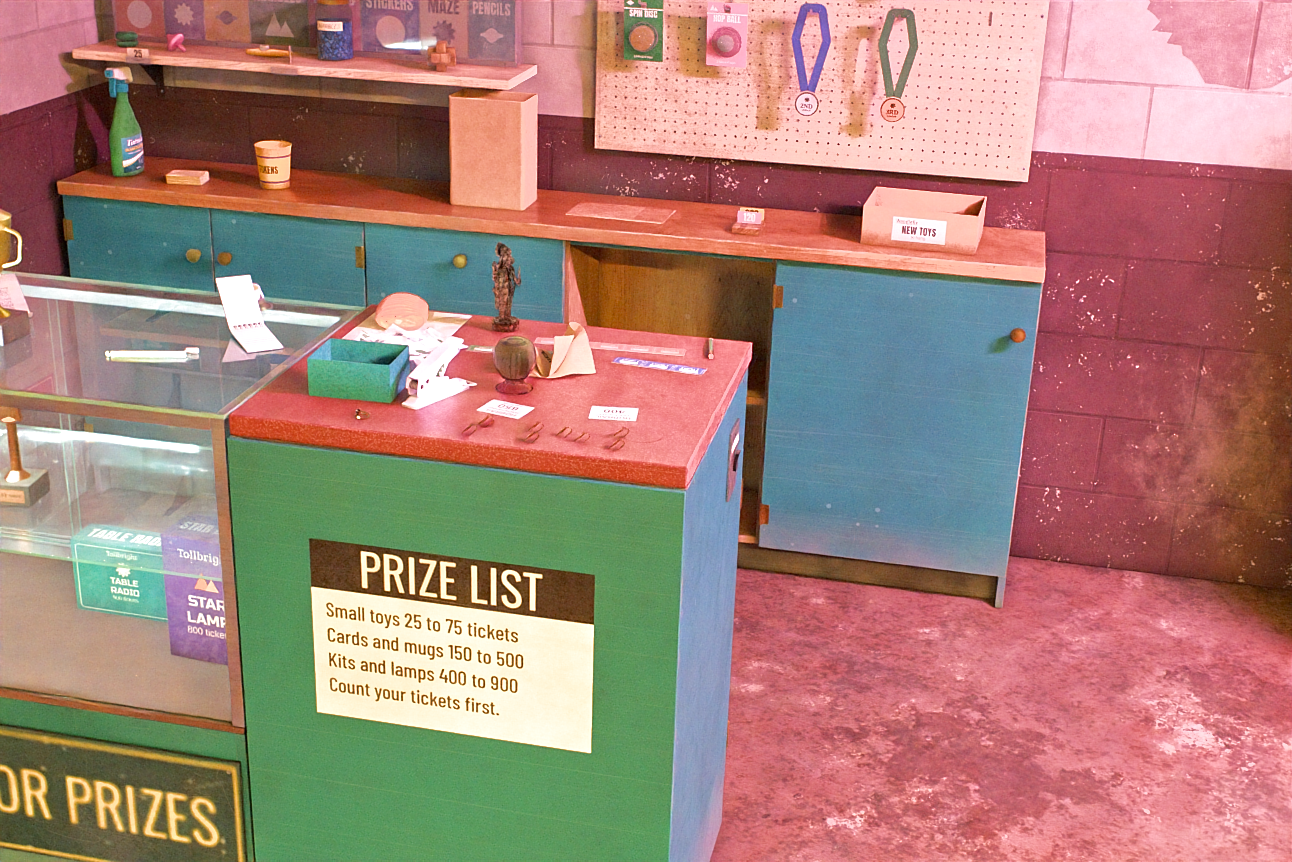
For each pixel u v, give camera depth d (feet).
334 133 13.867
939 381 12.388
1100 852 10.067
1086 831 10.265
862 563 13.301
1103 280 12.896
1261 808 10.558
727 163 13.219
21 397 8.149
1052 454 13.495
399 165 13.842
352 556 8.021
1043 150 12.641
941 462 12.616
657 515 7.578
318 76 13.717
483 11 13.021
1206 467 13.252
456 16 13.083
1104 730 11.372
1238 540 13.411
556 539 7.740
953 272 12.017
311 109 13.836
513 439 7.739
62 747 8.873
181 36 13.258
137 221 13.391
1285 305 12.660
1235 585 13.518
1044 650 12.399
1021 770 10.878
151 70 13.872
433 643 8.099
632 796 8.167
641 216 12.851
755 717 11.387
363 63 13.072
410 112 13.653
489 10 13.007
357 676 8.270
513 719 8.156
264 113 13.942
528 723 8.145
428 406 8.104
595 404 8.201
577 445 7.695
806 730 11.252
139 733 8.751
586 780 8.193
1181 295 12.805
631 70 13.046
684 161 13.291
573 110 13.341
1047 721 11.458
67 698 8.802
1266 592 13.418
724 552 9.006
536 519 7.725
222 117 14.039
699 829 9.248
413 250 12.948
